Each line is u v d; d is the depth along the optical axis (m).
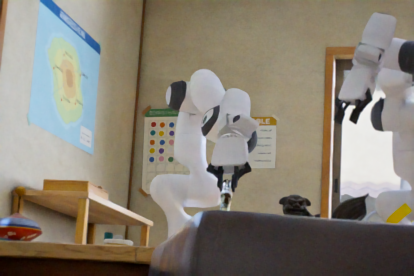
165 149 4.704
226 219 1.069
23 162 3.358
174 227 3.079
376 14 2.677
